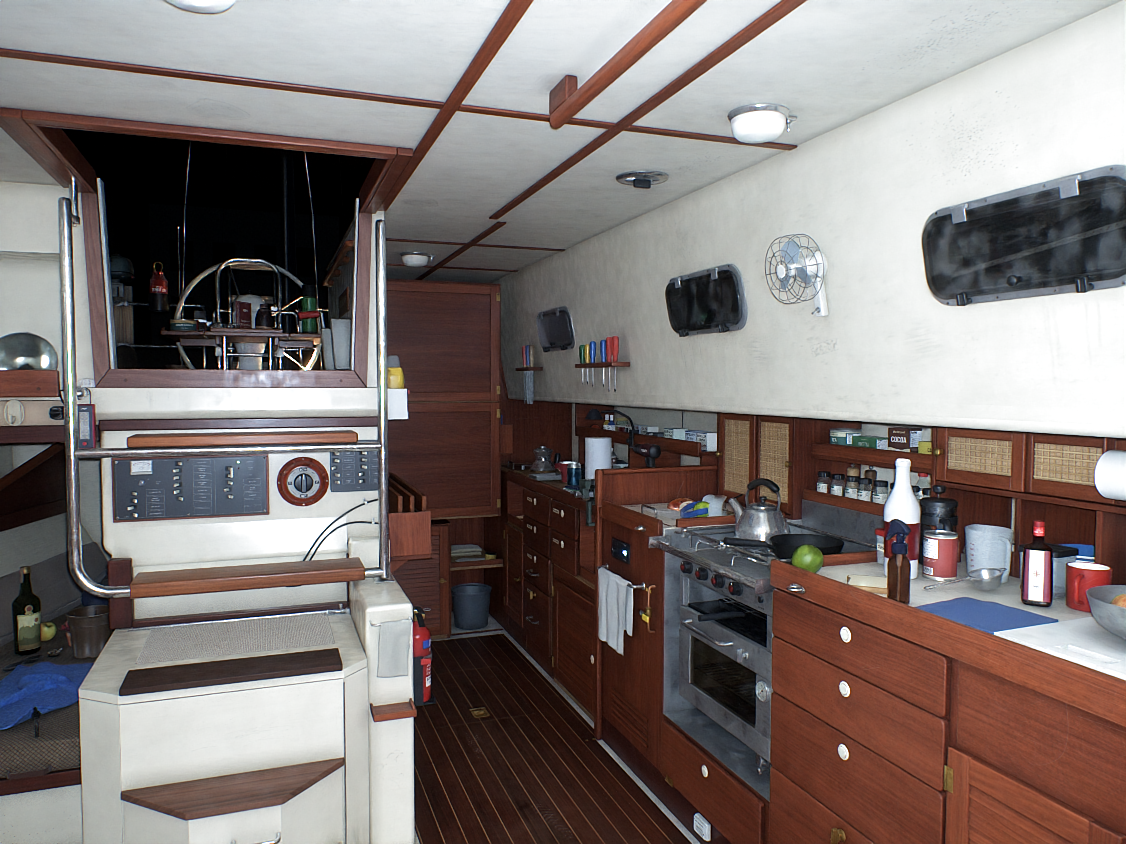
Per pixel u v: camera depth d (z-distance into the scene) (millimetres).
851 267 1914
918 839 1564
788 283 2148
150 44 1408
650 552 2679
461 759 2938
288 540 2680
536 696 3531
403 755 2324
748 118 1716
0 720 2372
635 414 4383
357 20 1313
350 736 2177
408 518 2781
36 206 2402
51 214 2416
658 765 2649
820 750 1839
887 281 1817
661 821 2523
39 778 2262
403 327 4182
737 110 1726
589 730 3185
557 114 1579
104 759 1990
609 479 3062
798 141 1964
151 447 2322
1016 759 1375
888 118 1715
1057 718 1302
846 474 2822
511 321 4508
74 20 1315
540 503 3798
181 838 1887
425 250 3581
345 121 1820
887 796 1641
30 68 1516
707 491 3210
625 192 2490
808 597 1869
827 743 1815
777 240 2153
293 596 2690
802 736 1900
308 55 1454
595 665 3090
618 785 2749
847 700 1750
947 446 2129
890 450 2420
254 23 1325
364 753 2233
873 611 1669
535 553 3882
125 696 1969
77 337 2455
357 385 2726
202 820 1884
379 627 2283
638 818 2541
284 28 1343
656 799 2657
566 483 3920
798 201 2040
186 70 1524
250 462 2632
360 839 2226
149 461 2527
